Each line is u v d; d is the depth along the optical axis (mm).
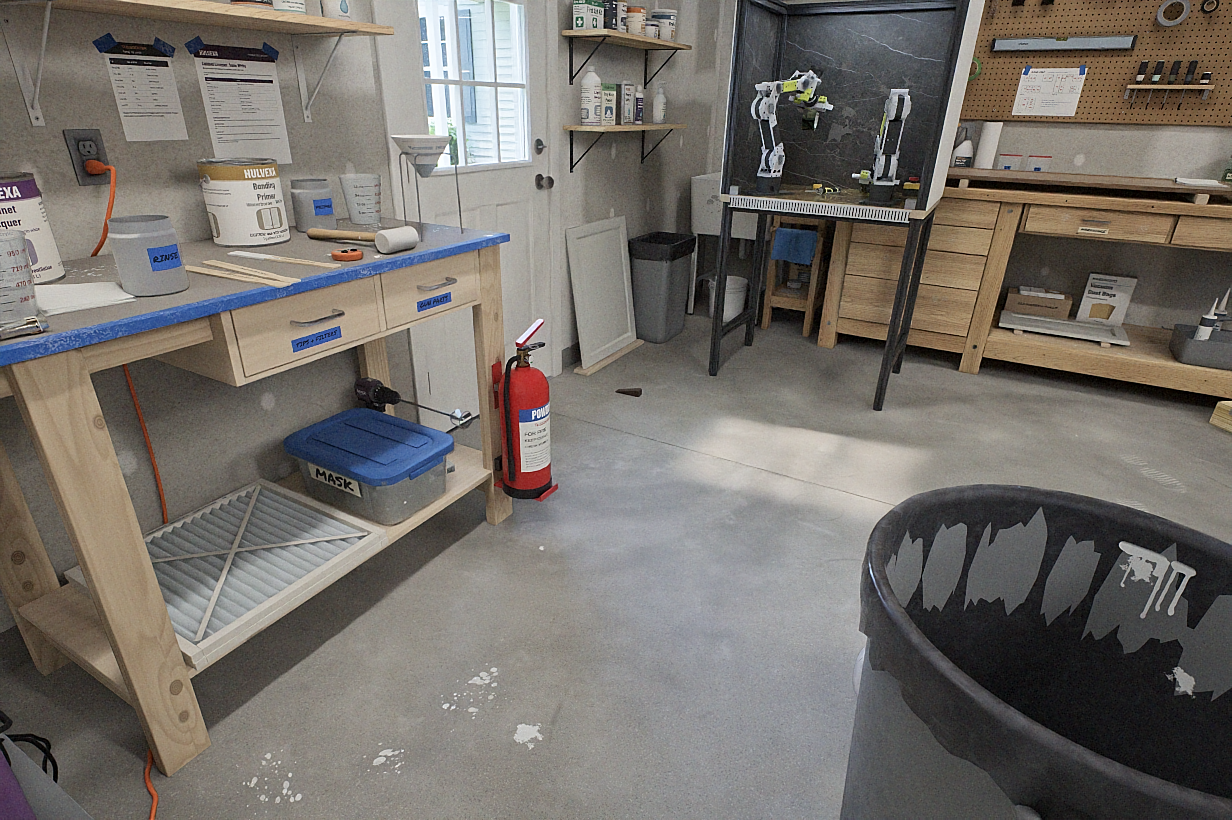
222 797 1287
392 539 1730
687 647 1667
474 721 1456
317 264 1431
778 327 4109
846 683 1572
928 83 2957
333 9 1699
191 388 1766
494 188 2623
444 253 1624
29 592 1479
